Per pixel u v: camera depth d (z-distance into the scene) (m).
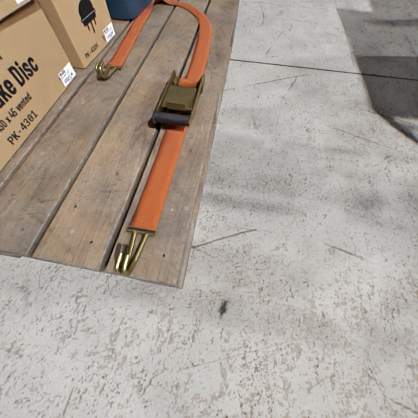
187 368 0.365
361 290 0.431
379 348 0.383
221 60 0.591
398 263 0.460
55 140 0.432
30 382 0.353
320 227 0.499
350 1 1.178
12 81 0.386
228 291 0.427
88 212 0.352
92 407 0.339
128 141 0.433
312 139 0.643
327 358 0.375
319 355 0.377
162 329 0.393
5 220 0.343
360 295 0.427
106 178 0.387
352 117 0.695
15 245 0.323
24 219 0.344
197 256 0.461
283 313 0.409
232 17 0.728
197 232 0.489
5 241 0.326
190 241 0.423
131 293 0.423
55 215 0.349
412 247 0.478
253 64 0.845
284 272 0.447
